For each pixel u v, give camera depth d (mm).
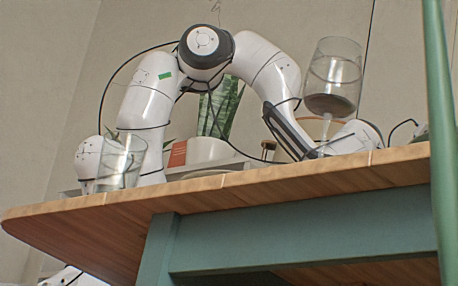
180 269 1480
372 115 3034
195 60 2297
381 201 1297
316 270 1640
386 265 1558
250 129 3350
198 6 3829
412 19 3097
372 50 3150
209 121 3182
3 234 3772
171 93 2337
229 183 1401
